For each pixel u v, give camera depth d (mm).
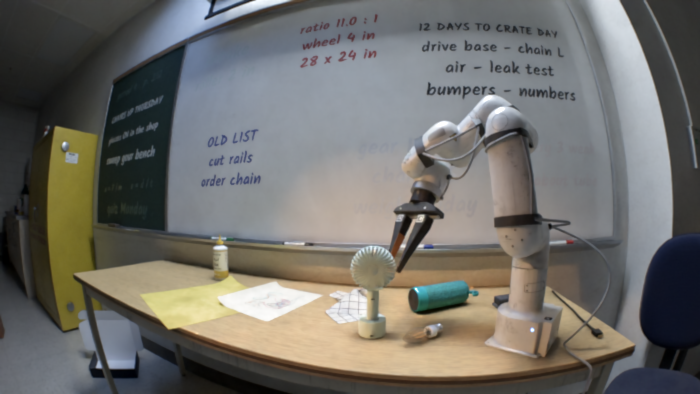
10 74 1414
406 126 1024
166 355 1361
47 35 1299
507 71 920
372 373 422
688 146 431
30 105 2471
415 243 590
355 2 1102
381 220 1036
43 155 1309
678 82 430
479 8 949
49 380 622
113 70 1702
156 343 1389
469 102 962
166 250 1353
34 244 1382
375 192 1046
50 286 1212
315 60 1137
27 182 2362
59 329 1183
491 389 393
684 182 445
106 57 1796
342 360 469
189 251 1300
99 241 1608
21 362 565
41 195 1280
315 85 1131
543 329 389
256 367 522
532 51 887
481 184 943
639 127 639
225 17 1332
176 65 1398
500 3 921
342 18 1115
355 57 1089
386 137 1043
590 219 809
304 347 520
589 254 813
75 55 1897
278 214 1148
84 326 1046
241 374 1199
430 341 531
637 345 531
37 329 1004
